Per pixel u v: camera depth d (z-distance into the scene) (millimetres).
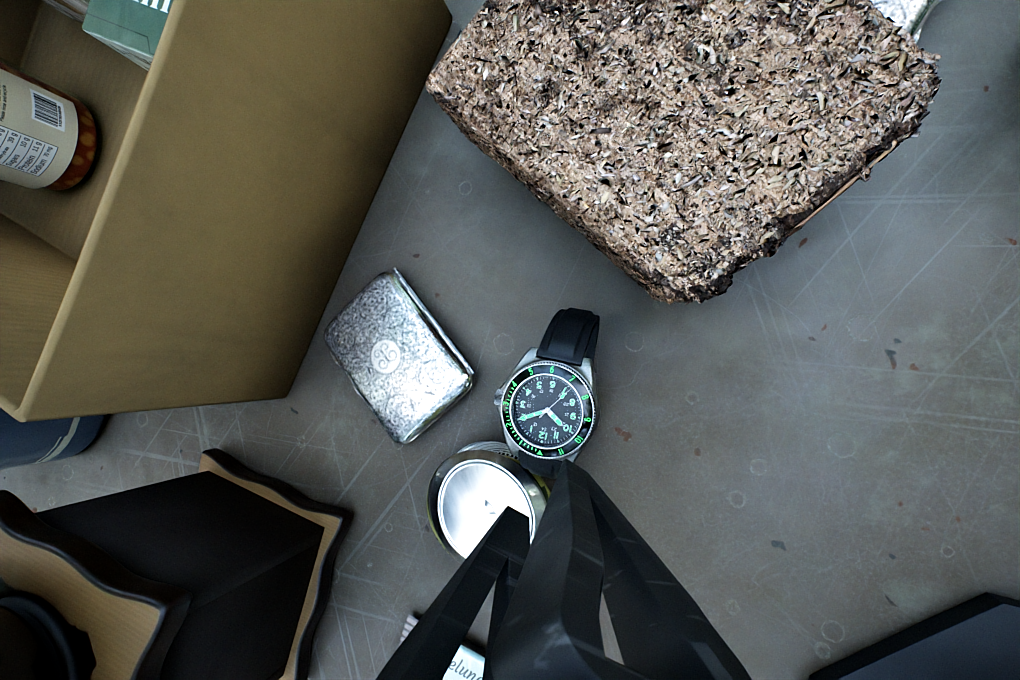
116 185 161
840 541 209
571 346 186
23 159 306
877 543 205
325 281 276
